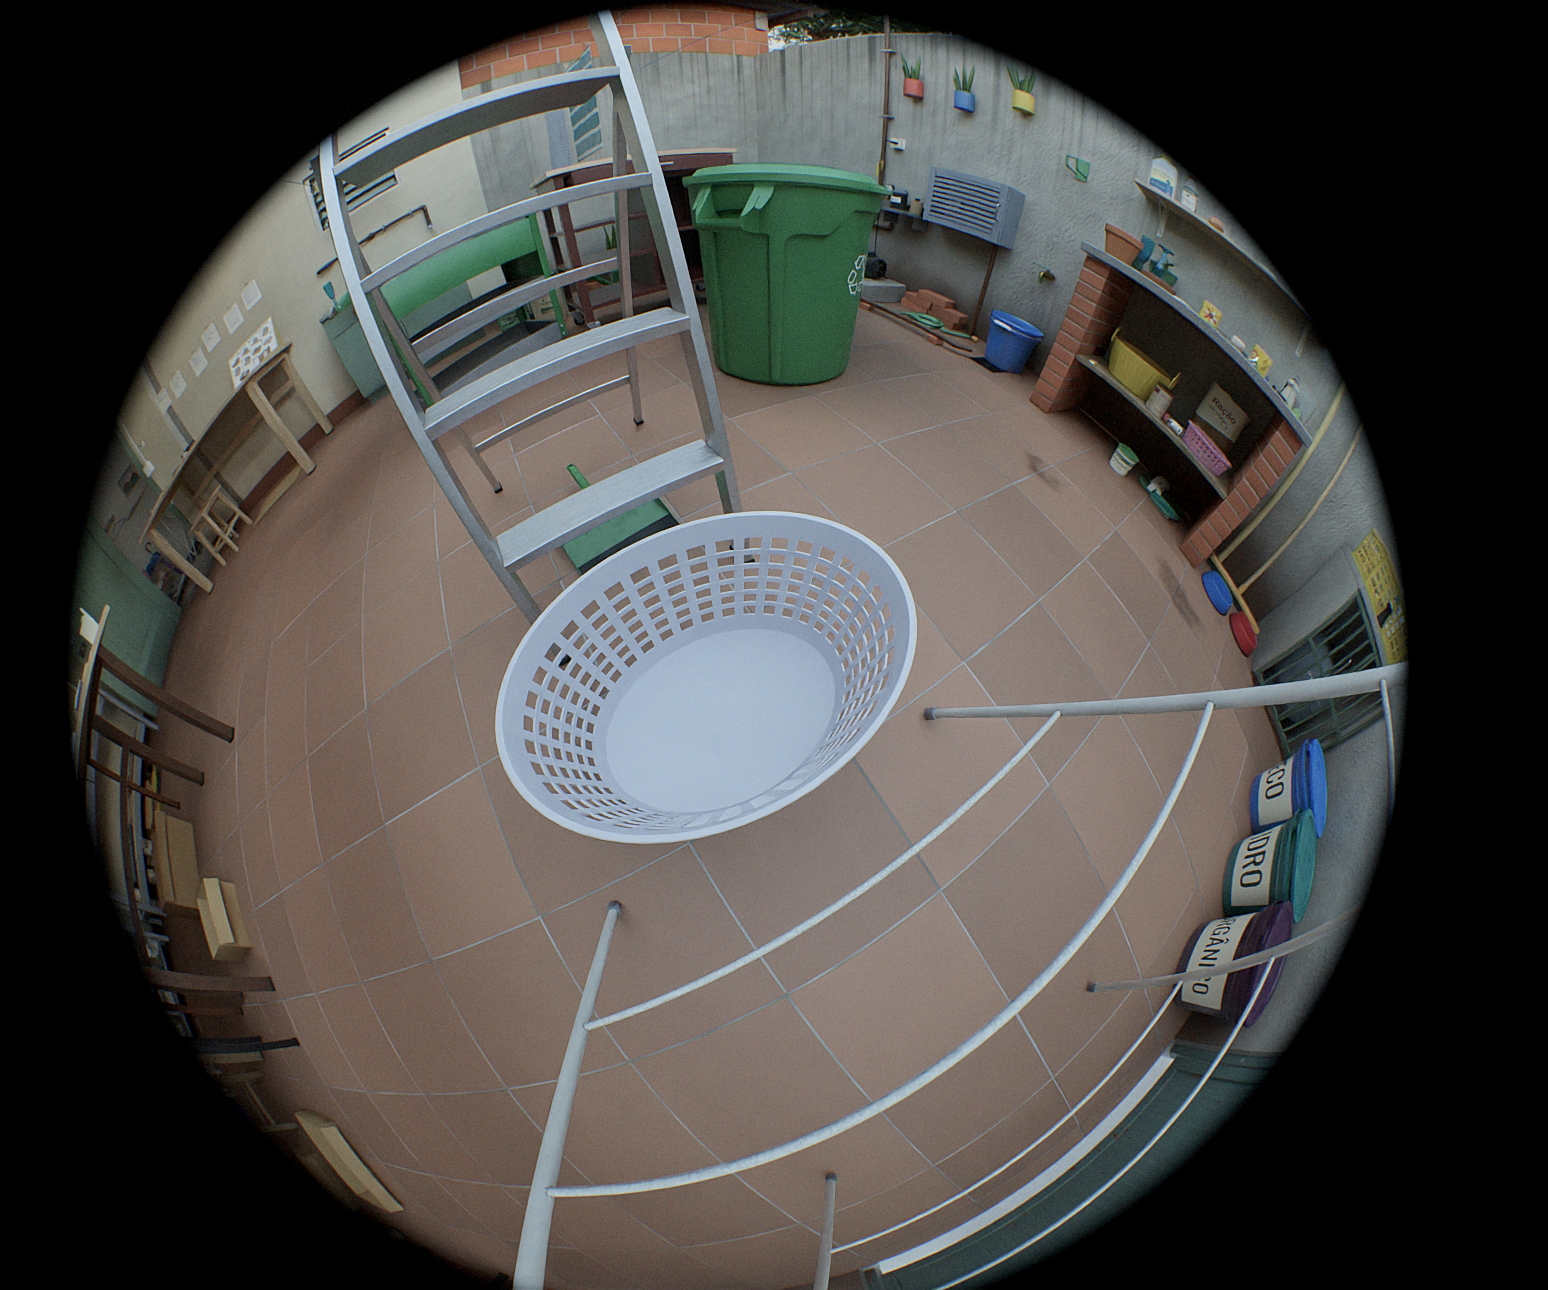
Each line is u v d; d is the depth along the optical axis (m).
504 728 0.424
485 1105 0.361
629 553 0.519
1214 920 0.361
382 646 0.778
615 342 0.415
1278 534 0.491
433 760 0.664
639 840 0.371
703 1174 0.093
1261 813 0.420
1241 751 0.558
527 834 0.611
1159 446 0.927
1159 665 0.692
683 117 0.851
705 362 0.498
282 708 0.716
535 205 0.222
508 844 0.603
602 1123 0.378
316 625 0.827
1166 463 0.937
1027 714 0.431
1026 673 0.702
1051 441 1.049
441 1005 0.458
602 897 0.571
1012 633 0.739
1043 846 0.564
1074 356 0.855
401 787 0.639
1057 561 0.818
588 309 1.237
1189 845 0.499
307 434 1.426
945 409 1.082
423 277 0.636
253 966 0.346
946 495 0.900
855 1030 0.465
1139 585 0.793
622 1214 0.240
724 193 0.529
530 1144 0.327
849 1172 0.311
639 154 0.218
